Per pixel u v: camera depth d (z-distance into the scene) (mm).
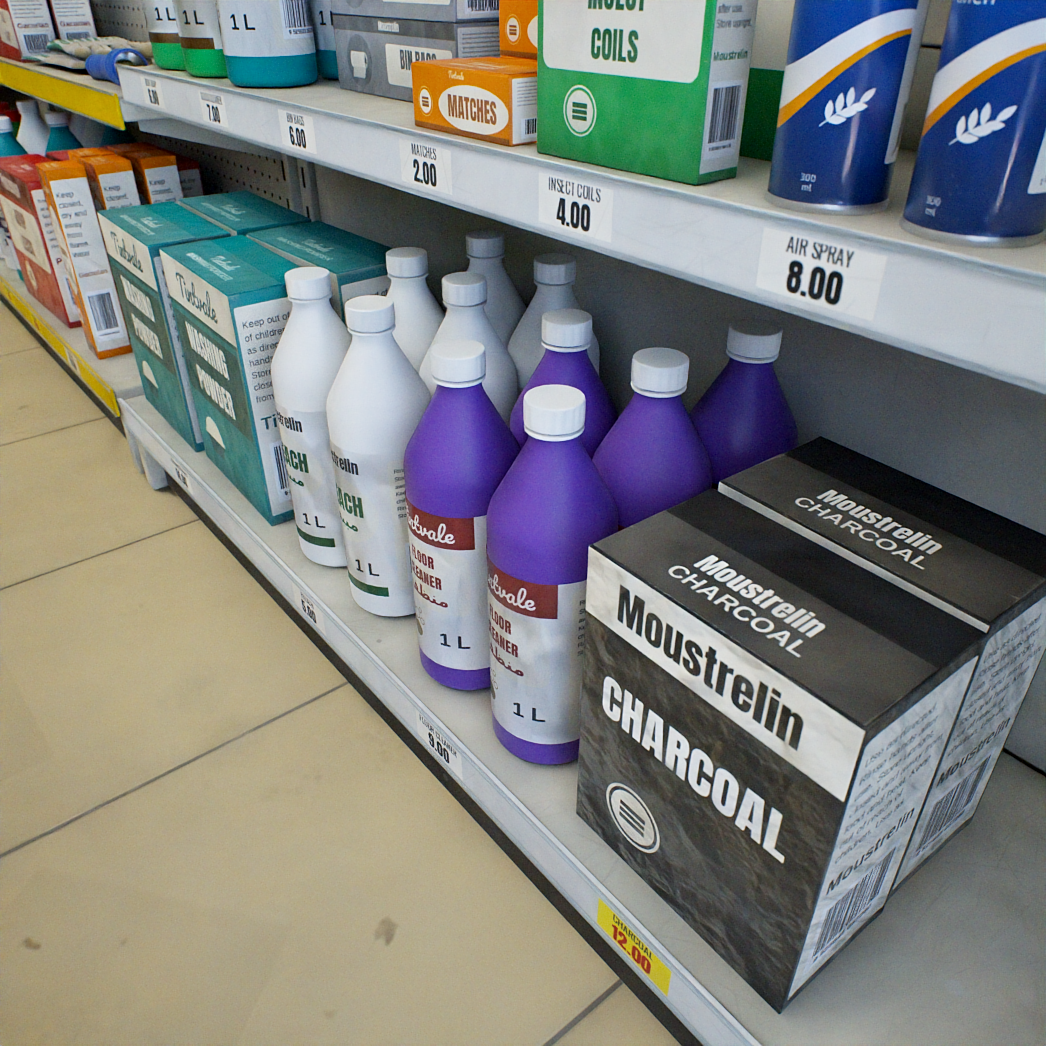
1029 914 517
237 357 780
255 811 751
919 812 464
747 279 400
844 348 614
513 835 603
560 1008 608
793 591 424
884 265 345
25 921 665
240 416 834
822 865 397
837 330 613
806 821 395
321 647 899
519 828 591
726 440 605
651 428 553
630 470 559
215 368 848
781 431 607
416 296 756
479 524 589
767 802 412
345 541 731
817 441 559
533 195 496
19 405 1447
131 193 1184
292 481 778
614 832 544
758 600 418
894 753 387
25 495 1201
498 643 570
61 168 1119
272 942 650
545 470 504
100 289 1209
